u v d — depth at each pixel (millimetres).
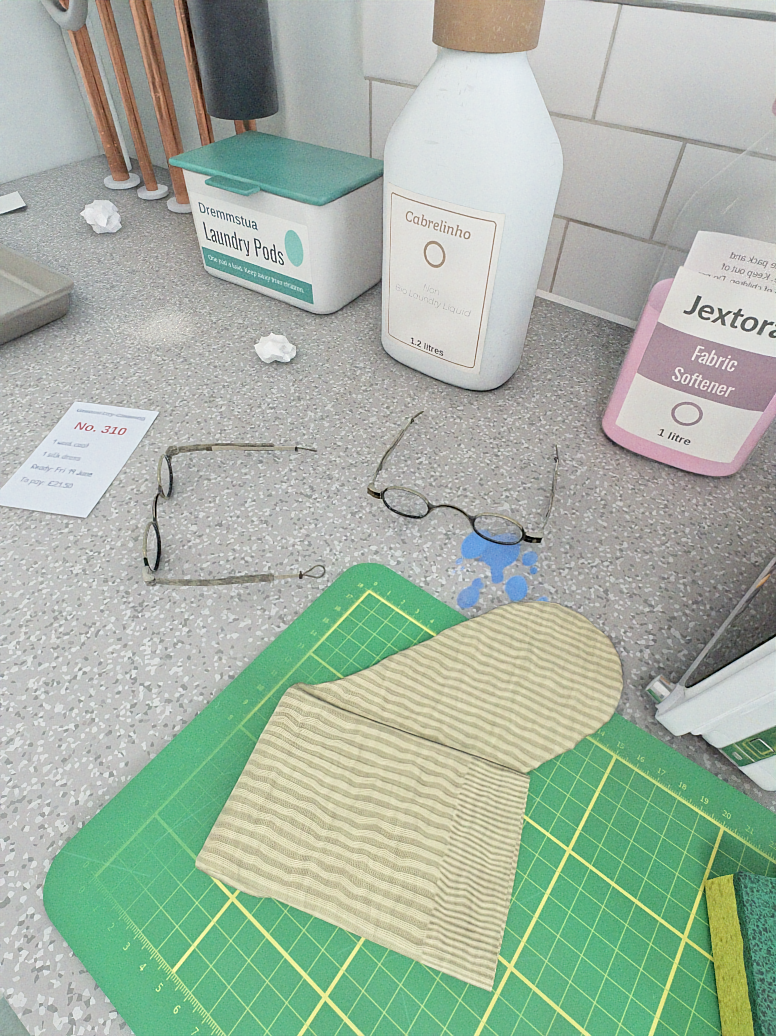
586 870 234
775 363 321
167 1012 202
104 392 449
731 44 374
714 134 408
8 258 560
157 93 606
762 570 341
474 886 226
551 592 329
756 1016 182
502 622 308
